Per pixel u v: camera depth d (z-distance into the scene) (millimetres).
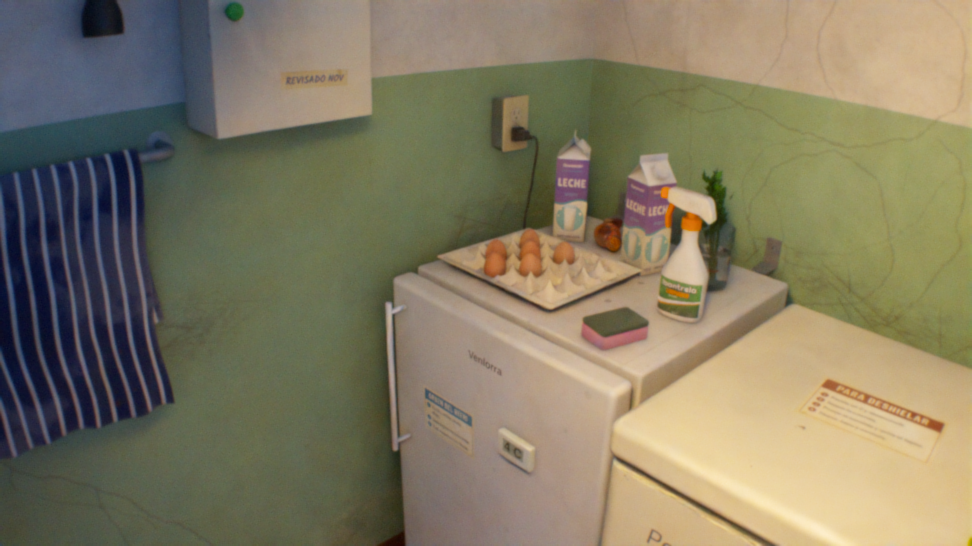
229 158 1133
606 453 1051
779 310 1373
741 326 1256
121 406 1031
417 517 1549
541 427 1145
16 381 902
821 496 768
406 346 1396
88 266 941
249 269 1219
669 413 934
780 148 1379
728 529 818
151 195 1057
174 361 1164
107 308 977
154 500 1203
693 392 982
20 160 900
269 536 1417
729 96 1437
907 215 1213
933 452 833
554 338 1167
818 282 1384
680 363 1123
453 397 1316
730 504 800
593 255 1416
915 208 1199
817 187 1339
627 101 1636
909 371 1029
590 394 1042
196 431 1230
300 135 1212
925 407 933
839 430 889
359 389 1478
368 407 1510
